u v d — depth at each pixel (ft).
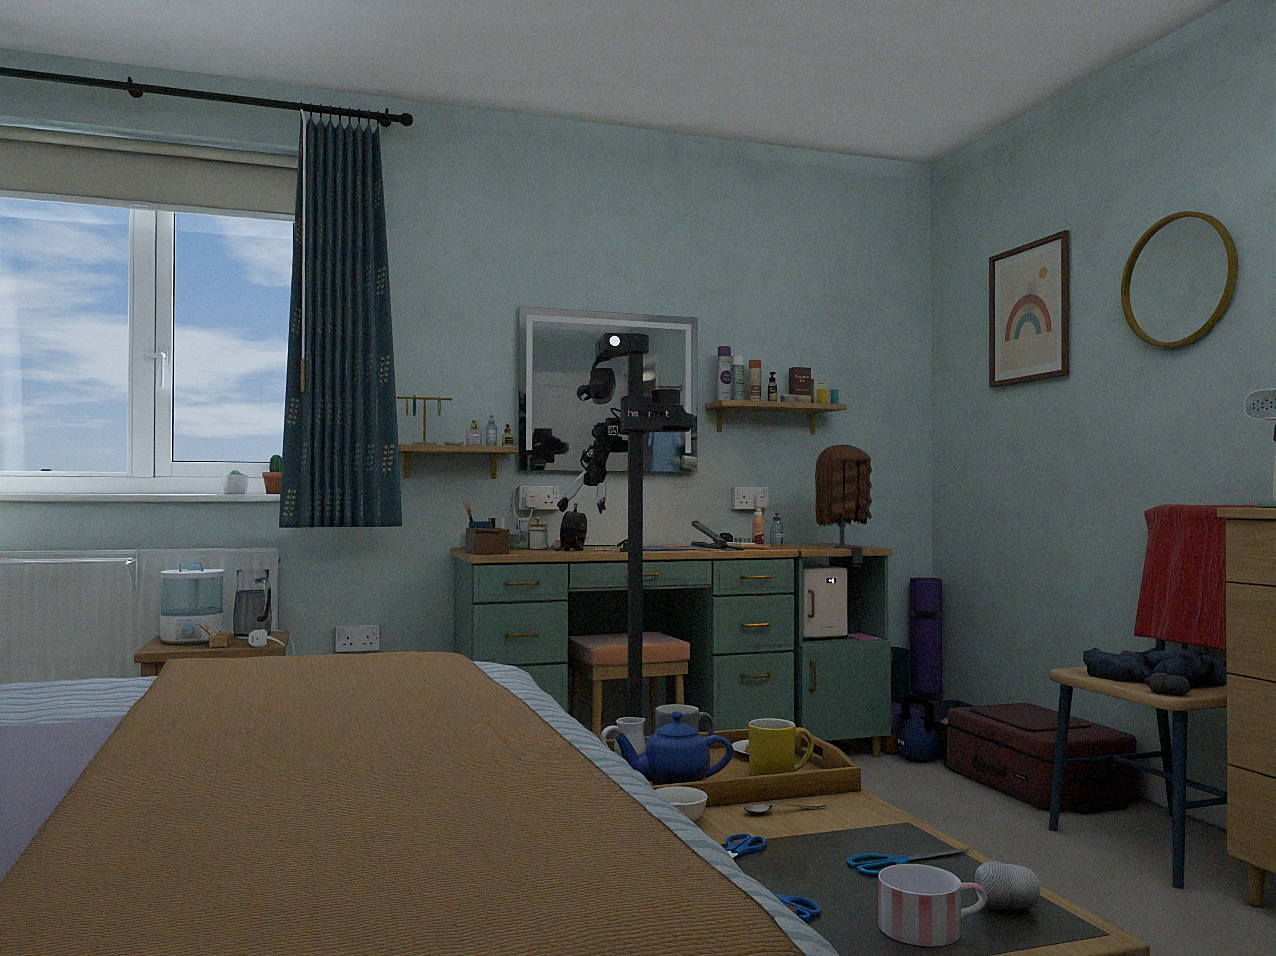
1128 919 7.093
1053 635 11.203
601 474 10.162
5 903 2.344
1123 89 10.260
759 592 10.916
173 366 11.126
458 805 3.088
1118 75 10.326
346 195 10.704
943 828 9.040
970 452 12.664
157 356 10.967
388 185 11.249
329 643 10.997
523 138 11.745
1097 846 8.580
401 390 11.271
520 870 2.542
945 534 13.165
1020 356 11.687
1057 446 11.158
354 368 10.662
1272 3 8.645
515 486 11.672
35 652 9.802
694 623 11.264
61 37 9.817
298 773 3.434
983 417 12.417
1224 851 8.464
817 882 4.045
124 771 3.470
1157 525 9.466
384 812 3.036
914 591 12.984
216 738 3.949
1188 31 9.488
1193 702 7.702
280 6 9.188
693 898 2.376
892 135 12.426
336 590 11.026
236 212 10.966
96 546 10.282
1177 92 9.607
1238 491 8.942
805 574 11.286
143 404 10.967
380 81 10.841
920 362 13.438
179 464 11.087
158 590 10.170
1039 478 11.437
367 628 11.019
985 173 12.405
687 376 12.245
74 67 10.263
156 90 10.130
